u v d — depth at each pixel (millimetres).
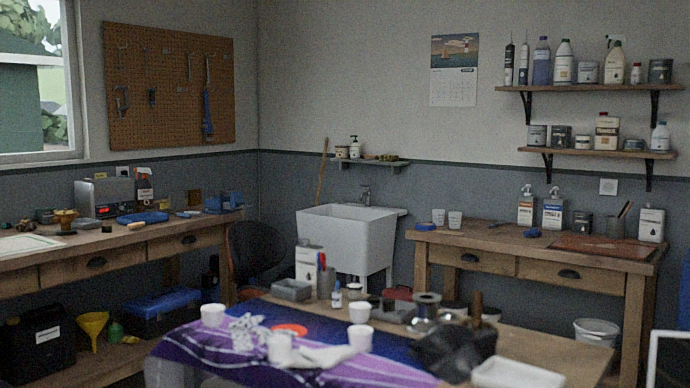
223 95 4131
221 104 4123
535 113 3326
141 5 3559
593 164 3190
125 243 2852
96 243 2726
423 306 1912
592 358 1755
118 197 3253
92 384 2860
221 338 1868
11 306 3095
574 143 3230
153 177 3739
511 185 3451
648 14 2966
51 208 3060
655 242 2993
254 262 3465
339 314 2088
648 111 3016
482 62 3459
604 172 3163
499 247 2961
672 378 1648
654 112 2966
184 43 3814
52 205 3220
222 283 3540
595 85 2931
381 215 3829
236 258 3160
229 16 4143
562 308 3375
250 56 4347
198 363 1830
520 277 2992
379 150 3919
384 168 3914
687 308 2587
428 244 3262
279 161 4413
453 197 3663
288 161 4364
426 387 1560
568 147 3110
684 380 1645
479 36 3451
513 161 3428
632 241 3022
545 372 1589
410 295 3522
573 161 3244
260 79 4419
